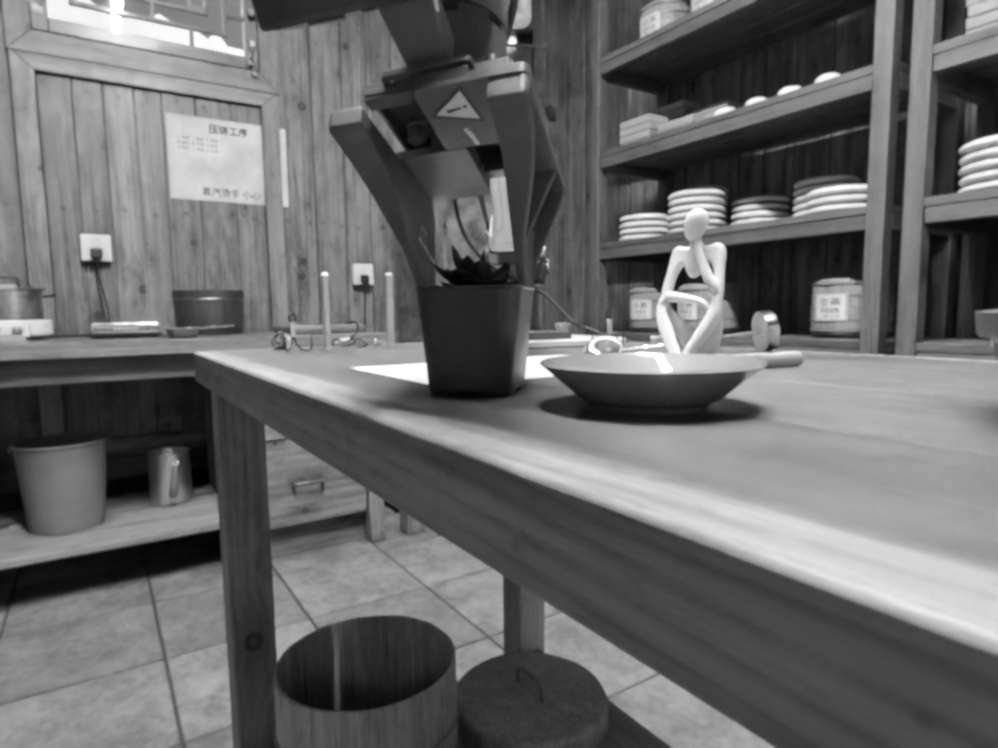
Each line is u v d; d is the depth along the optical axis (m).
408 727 0.680
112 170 2.153
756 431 0.243
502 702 0.884
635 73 2.413
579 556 0.172
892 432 0.238
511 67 0.302
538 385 0.401
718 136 2.075
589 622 0.170
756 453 0.207
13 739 1.169
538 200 0.366
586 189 3.083
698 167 2.517
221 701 1.276
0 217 2.001
